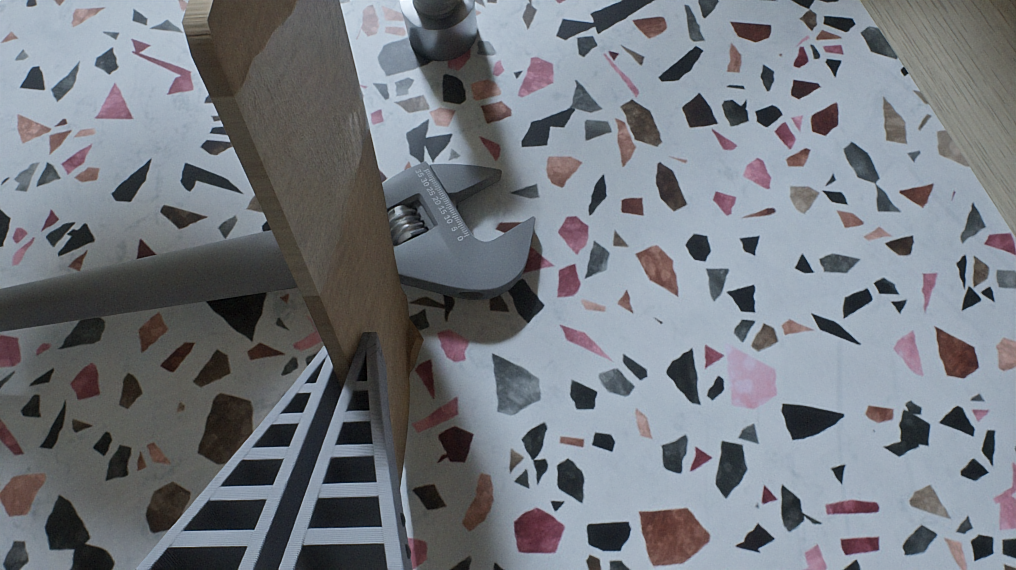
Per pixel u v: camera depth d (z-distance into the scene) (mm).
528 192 225
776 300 214
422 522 198
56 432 206
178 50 242
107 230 224
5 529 199
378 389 133
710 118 231
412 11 221
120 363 212
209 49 83
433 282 201
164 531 198
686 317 213
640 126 231
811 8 242
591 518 197
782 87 234
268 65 101
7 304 185
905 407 204
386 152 230
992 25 240
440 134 231
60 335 215
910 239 218
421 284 206
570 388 207
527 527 197
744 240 219
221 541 102
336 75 140
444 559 195
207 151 231
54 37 245
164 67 240
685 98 233
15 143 233
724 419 204
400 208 210
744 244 219
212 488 112
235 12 90
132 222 225
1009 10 242
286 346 212
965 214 220
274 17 104
